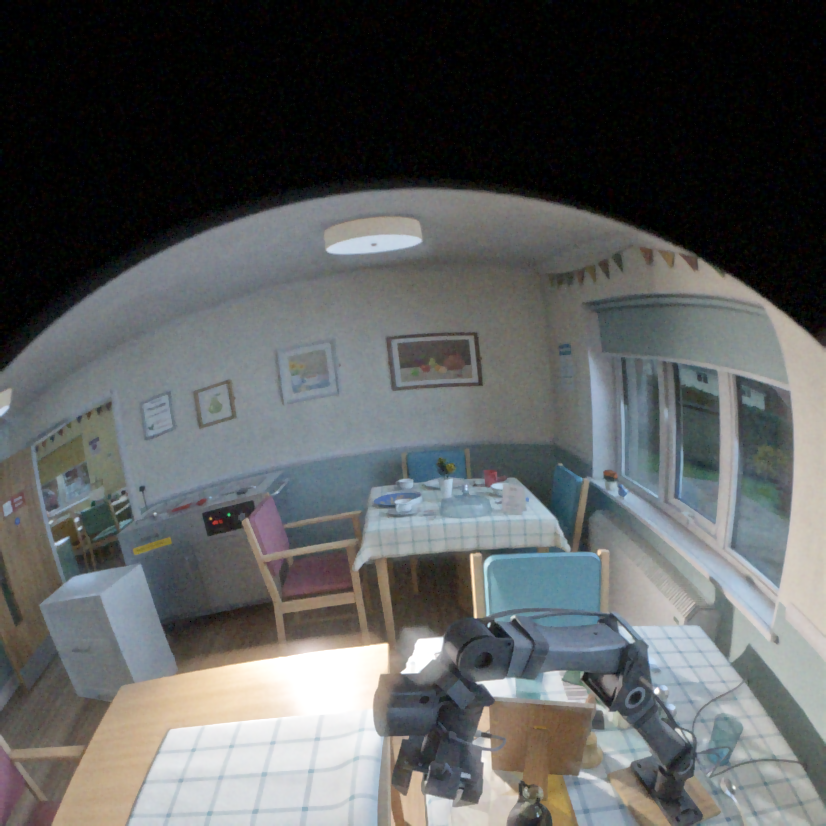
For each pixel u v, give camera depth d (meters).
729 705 1.163
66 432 4.530
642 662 0.649
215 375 2.520
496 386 2.795
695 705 1.173
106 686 2.713
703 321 0.948
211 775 1.128
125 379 2.315
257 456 3.063
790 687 1.239
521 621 0.615
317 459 3.128
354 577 2.437
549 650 0.601
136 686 1.474
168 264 0.720
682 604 1.792
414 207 0.727
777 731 1.079
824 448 0.715
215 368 2.475
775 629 1.270
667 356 1.368
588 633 0.643
